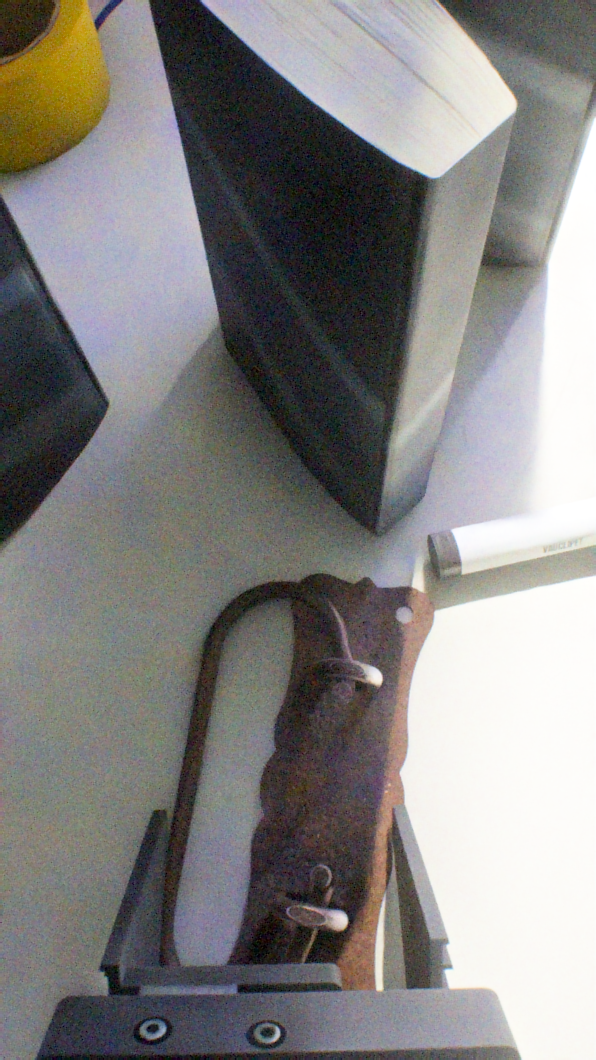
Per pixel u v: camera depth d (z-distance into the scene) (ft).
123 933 0.658
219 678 0.980
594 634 0.971
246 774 0.934
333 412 0.872
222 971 0.636
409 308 0.630
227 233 0.852
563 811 0.896
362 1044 0.540
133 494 1.083
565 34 0.861
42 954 0.874
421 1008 0.573
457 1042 0.540
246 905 0.875
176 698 0.974
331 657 0.974
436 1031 0.550
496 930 0.855
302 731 0.942
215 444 1.104
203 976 0.630
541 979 0.834
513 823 0.895
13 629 1.020
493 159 0.552
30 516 1.080
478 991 0.590
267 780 0.923
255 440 1.102
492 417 1.093
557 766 0.915
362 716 0.944
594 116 0.955
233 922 0.875
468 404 1.103
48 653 1.005
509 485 1.053
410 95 0.540
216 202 0.830
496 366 1.123
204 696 0.951
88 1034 0.553
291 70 0.557
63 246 1.258
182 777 0.918
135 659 0.995
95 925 0.882
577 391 1.100
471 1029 0.551
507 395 1.104
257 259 0.806
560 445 1.070
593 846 0.880
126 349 1.174
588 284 1.167
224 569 1.033
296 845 0.895
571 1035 0.813
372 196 0.563
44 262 1.248
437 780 0.918
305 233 0.672
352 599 1.000
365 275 0.638
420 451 0.901
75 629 1.015
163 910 0.864
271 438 1.102
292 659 0.976
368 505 0.979
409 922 0.749
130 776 0.942
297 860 0.889
